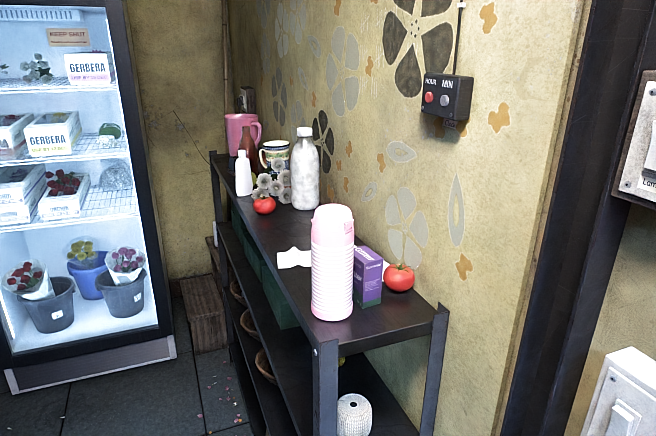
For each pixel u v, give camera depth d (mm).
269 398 1384
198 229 2620
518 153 551
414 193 795
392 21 784
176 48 2231
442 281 749
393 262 908
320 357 664
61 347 1893
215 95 2383
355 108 980
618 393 417
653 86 352
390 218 892
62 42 1511
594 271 441
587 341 483
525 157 541
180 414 1871
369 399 964
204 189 2547
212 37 2275
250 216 1157
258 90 1844
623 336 450
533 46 507
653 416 388
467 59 616
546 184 526
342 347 679
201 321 2161
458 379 742
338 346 670
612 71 420
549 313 530
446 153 690
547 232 476
